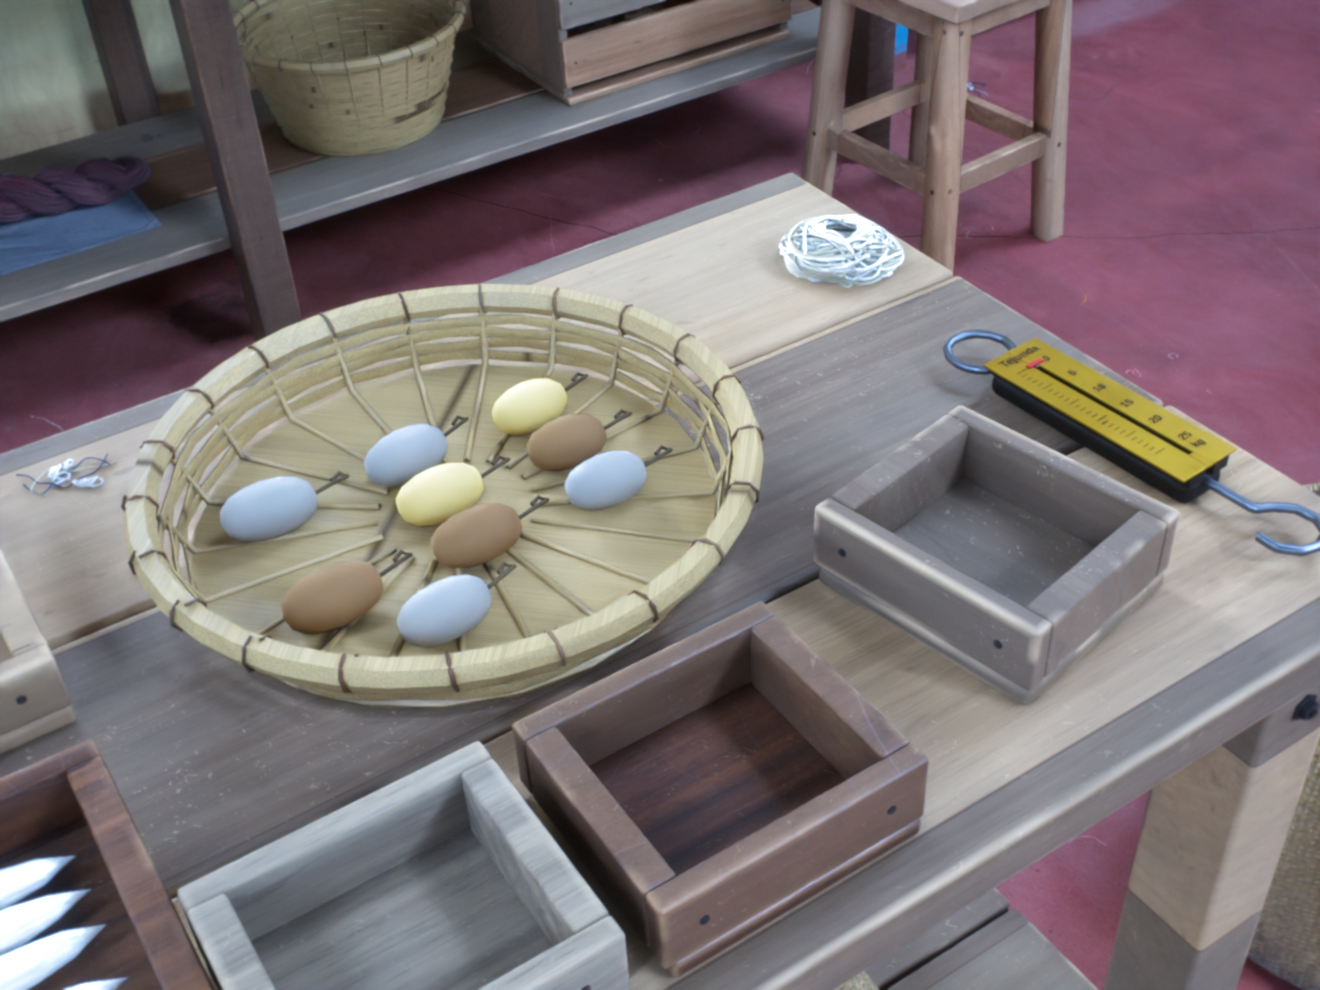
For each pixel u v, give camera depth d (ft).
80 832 2.217
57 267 6.856
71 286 6.730
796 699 2.262
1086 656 2.457
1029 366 2.946
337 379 3.160
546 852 1.996
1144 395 3.002
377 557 2.678
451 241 8.218
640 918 1.992
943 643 2.445
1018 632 2.295
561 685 2.458
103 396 7.211
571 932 1.911
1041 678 2.353
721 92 9.527
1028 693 2.356
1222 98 9.154
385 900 2.100
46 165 7.651
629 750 2.293
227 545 2.722
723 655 2.309
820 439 2.936
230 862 2.217
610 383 3.063
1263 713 2.456
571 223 8.314
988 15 6.977
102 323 7.716
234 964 1.885
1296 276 7.586
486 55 8.491
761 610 2.334
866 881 2.137
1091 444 2.845
